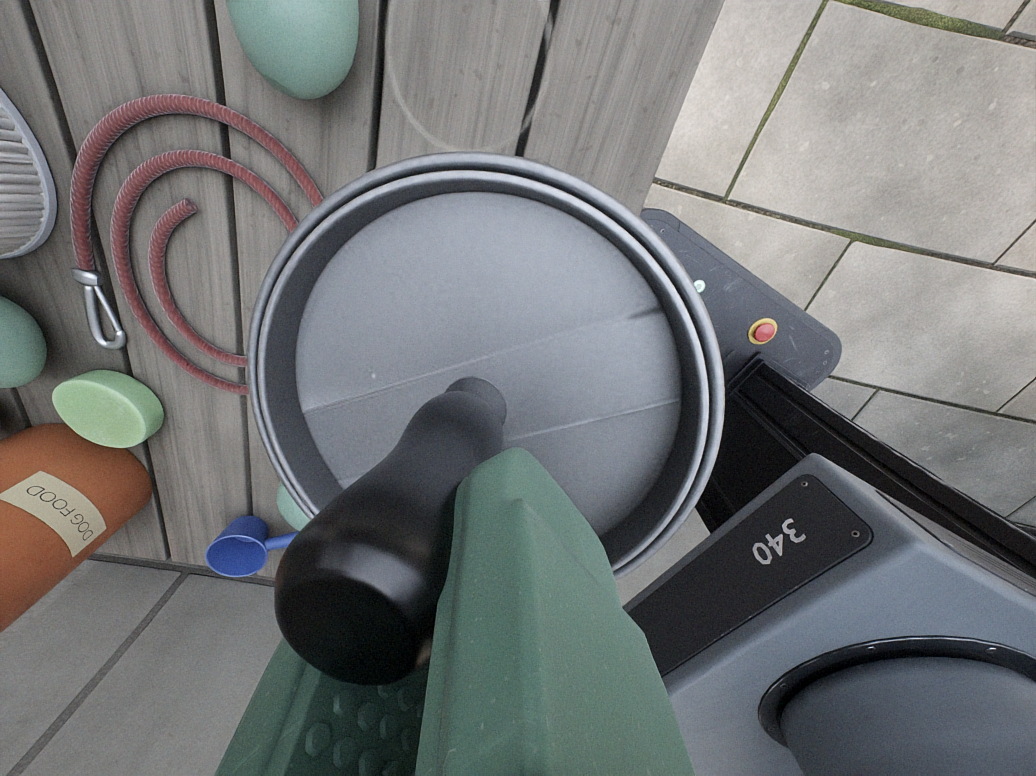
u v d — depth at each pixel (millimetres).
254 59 210
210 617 490
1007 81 755
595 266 95
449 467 67
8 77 259
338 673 50
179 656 451
